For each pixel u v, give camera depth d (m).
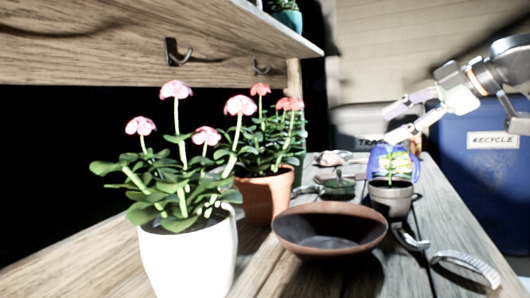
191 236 0.326
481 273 0.364
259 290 0.392
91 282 0.390
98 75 0.406
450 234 0.488
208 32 0.650
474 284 0.361
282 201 0.567
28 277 0.321
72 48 0.372
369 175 0.668
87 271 0.385
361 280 0.387
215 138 0.402
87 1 0.392
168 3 0.447
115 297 0.391
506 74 0.313
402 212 0.525
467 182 1.802
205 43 0.658
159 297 0.358
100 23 0.410
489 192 1.772
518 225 1.758
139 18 0.478
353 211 0.519
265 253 0.476
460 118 1.719
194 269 0.330
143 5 0.446
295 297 0.364
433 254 0.433
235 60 0.792
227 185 0.395
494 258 0.411
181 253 0.325
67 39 0.366
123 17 0.448
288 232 0.497
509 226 1.776
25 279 0.318
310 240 0.502
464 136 1.749
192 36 0.613
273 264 0.444
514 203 1.738
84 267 0.381
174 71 0.558
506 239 1.799
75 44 0.376
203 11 0.500
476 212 1.824
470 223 0.521
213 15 0.528
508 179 1.720
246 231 0.563
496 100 1.644
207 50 0.666
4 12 0.305
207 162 0.392
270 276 0.413
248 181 0.546
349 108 1.950
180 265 0.327
